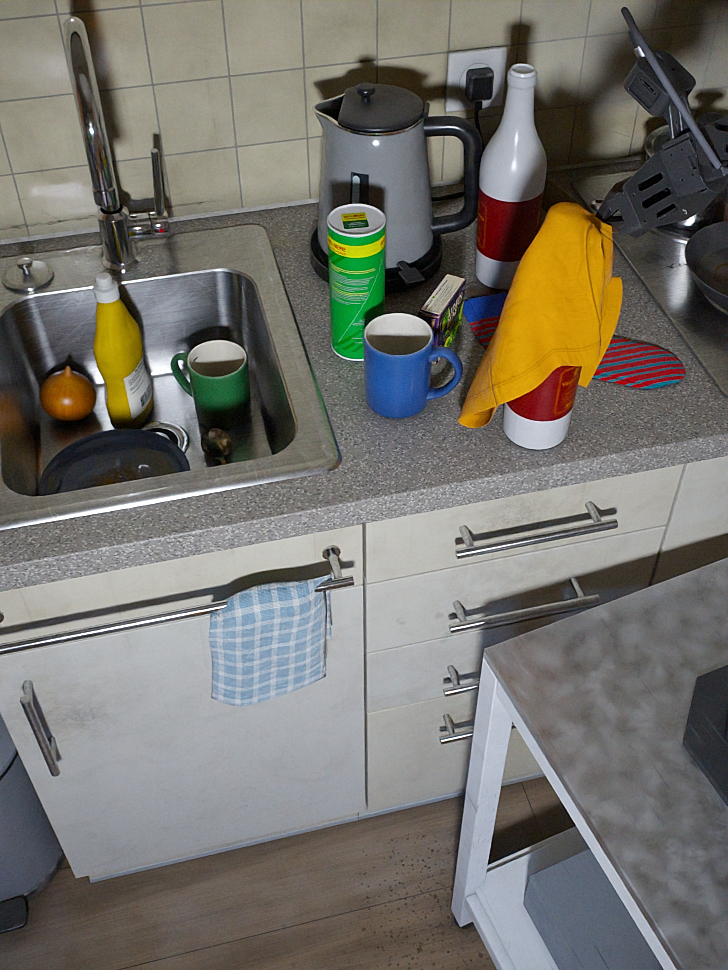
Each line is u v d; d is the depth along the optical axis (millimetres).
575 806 1106
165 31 1343
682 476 1312
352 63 1433
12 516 1126
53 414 1424
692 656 1213
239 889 1780
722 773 1101
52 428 1447
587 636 1232
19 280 1411
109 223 1388
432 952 1709
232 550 1199
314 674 1301
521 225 1339
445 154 1565
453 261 1460
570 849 1671
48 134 1398
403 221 1355
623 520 1340
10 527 1119
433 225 1413
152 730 1408
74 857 1590
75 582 1172
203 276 1444
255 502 1146
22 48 1315
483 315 1366
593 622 1246
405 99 1312
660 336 1345
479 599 1383
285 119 1465
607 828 1068
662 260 1451
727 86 1602
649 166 950
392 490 1158
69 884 1786
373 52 1429
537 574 1376
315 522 1153
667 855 1049
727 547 1441
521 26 1455
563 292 1036
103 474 1377
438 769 1677
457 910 1697
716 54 1559
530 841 1839
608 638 1230
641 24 1497
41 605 1185
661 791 1096
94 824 1538
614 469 1215
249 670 1245
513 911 1603
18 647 1144
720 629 1239
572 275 1020
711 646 1222
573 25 1473
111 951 1710
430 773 1680
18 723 1326
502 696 1213
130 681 1322
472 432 1222
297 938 1725
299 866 1808
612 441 1212
